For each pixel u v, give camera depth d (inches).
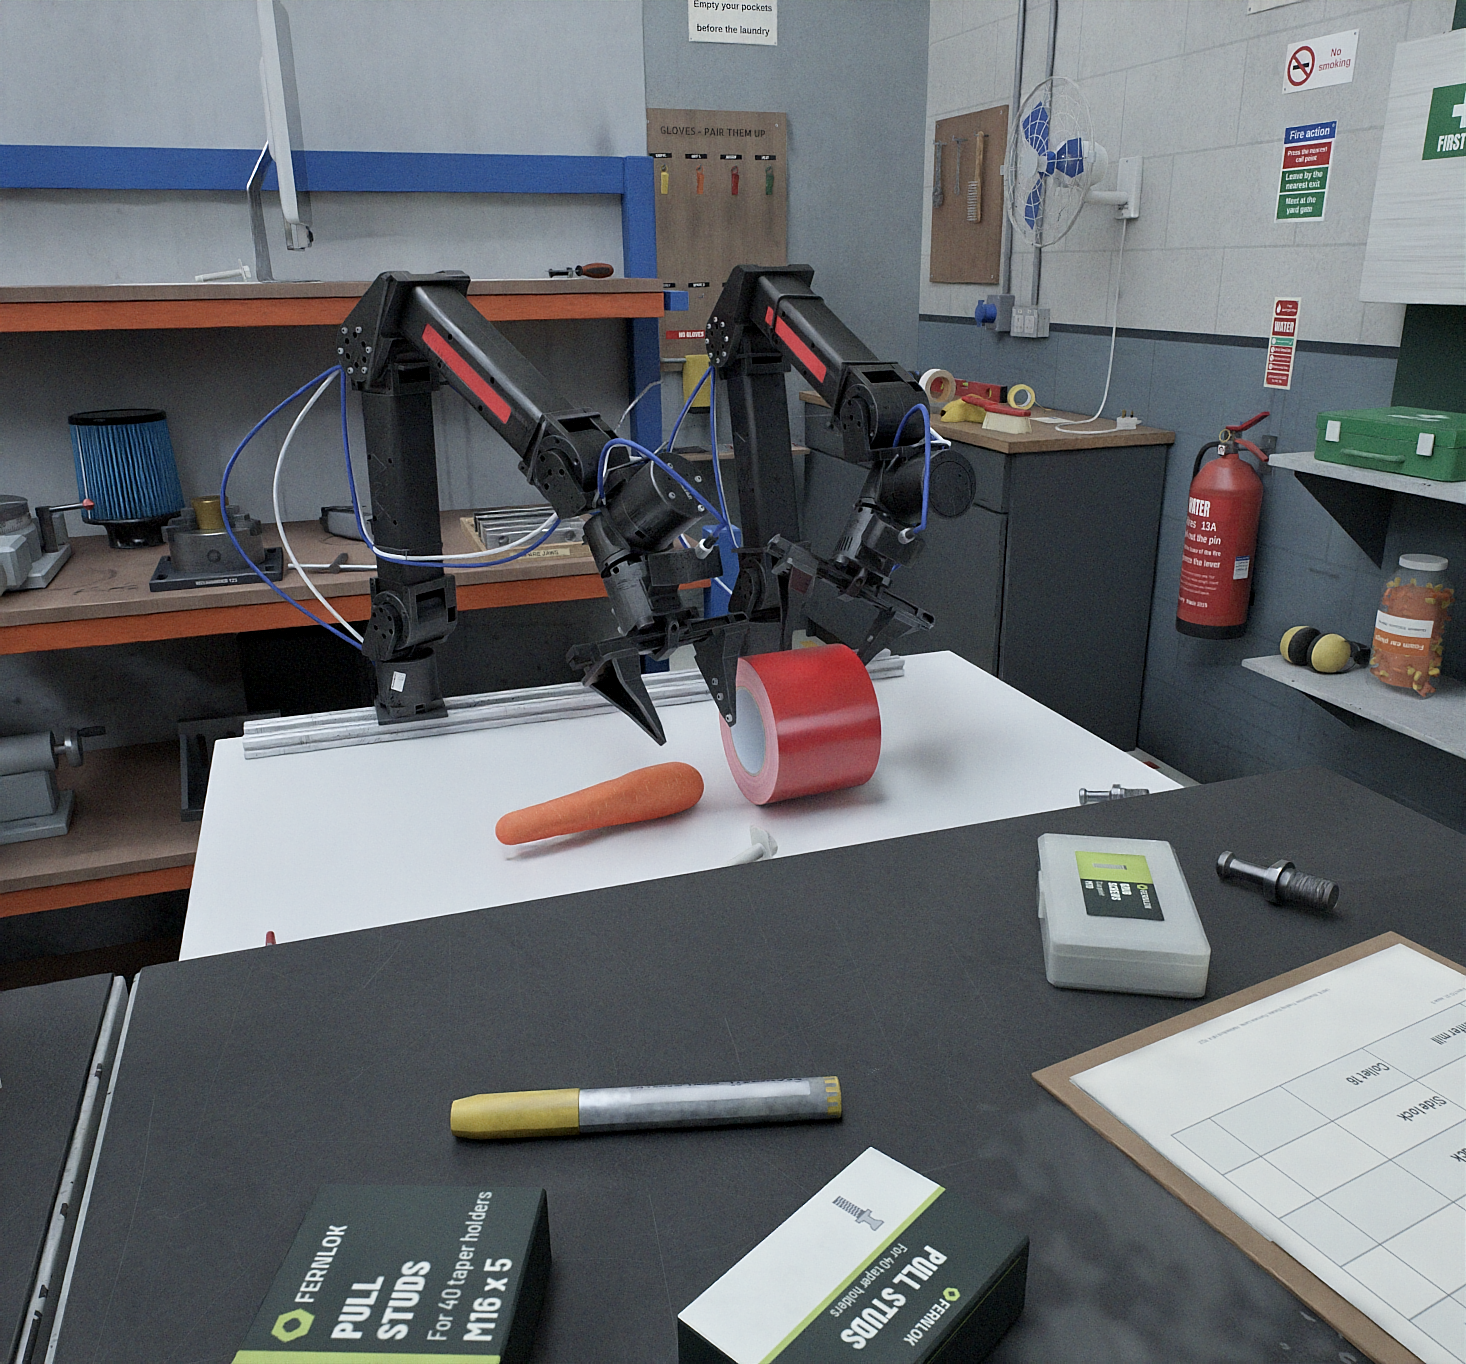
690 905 24.82
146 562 71.84
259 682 77.36
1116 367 131.21
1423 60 85.17
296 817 42.35
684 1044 20.38
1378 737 103.44
